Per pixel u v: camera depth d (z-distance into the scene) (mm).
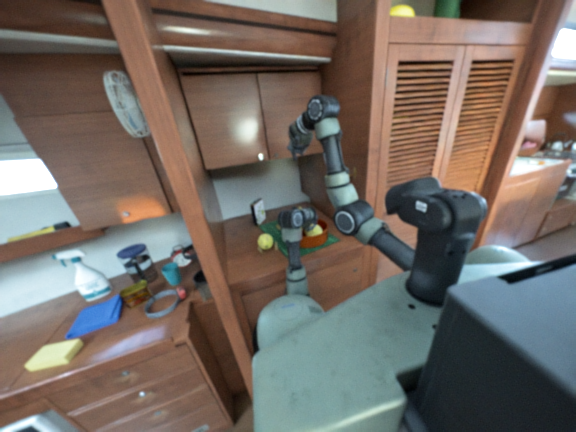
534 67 859
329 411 195
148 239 1210
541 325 122
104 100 724
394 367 224
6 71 626
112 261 1135
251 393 947
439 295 282
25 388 624
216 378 996
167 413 891
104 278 994
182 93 846
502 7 914
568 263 186
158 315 846
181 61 813
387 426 214
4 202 900
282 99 981
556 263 181
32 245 843
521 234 2116
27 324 884
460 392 159
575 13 1359
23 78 642
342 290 1047
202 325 957
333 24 841
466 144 968
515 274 172
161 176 873
